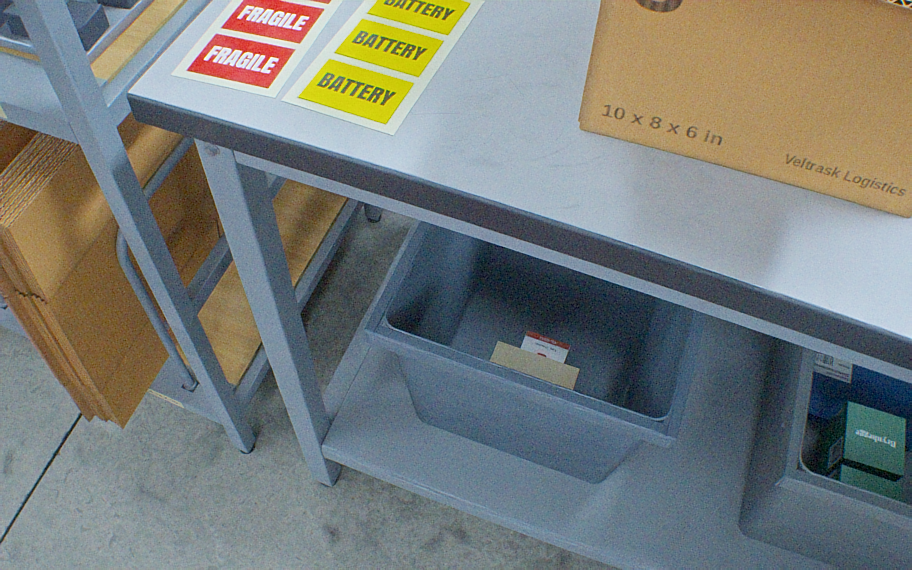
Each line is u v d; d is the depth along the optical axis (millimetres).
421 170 543
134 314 1125
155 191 1007
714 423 1202
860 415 1088
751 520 1044
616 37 491
